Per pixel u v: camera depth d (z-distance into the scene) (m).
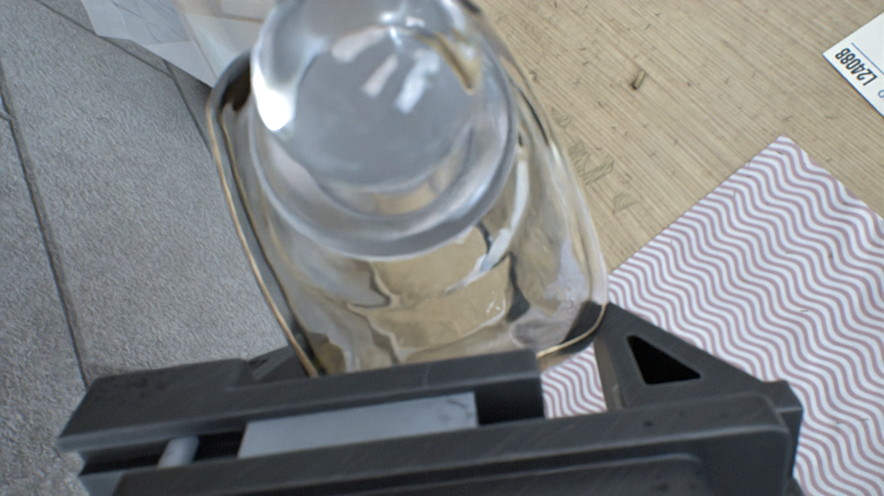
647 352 0.154
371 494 0.102
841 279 0.556
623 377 0.143
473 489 0.099
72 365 0.416
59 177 0.537
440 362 0.118
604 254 0.660
